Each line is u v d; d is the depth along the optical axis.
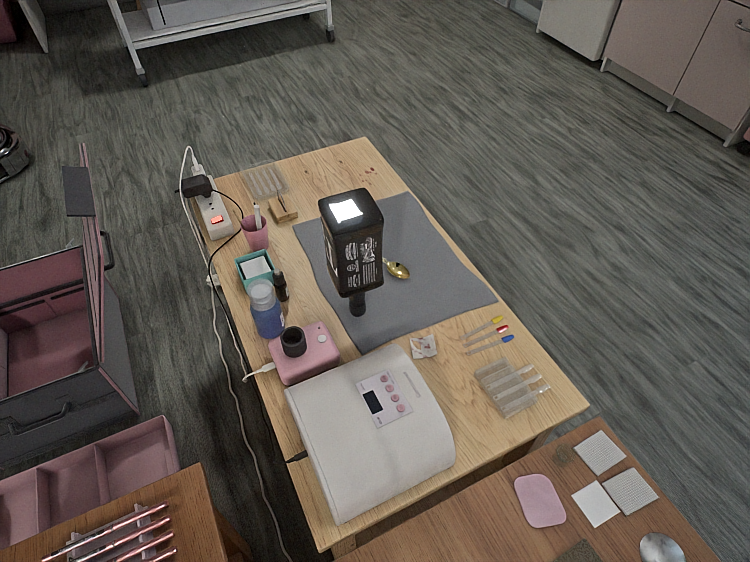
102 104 2.313
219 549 0.680
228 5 2.420
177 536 0.690
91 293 1.152
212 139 2.121
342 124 2.198
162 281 1.589
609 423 1.270
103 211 1.814
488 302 0.961
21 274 1.323
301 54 2.652
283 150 2.067
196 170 1.110
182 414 1.287
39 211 1.814
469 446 0.775
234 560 0.951
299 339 0.846
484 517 0.706
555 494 0.721
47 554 0.653
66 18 2.970
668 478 1.178
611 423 1.270
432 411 0.711
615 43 2.369
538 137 2.130
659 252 1.674
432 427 0.702
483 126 2.187
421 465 0.698
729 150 2.065
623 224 1.766
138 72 2.357
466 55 2.643
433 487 0.734
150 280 1.592
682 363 1.387
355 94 2.372
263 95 2.367
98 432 1.255
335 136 2.136
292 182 1.213
